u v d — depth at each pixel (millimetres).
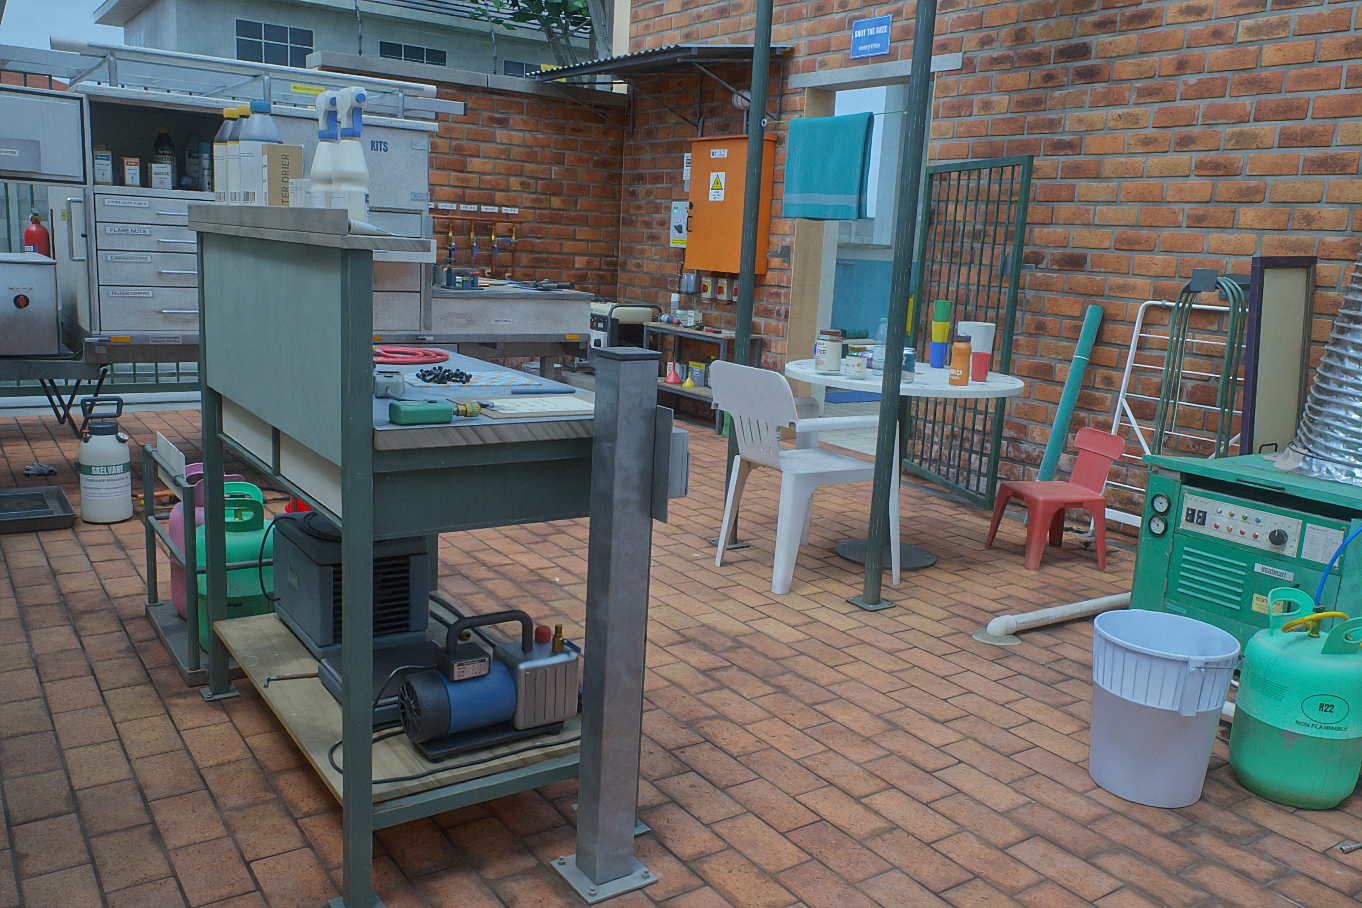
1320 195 4144
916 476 5927
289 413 2029
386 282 4822
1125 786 2473
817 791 2439
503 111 7502
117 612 3287
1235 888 2151
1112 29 4804
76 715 2604
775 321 6807
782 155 6645
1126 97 4769
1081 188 4980
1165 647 2637
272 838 2134
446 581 3741
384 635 2538
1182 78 4561
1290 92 4212
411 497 1862
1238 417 4457
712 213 6922
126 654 2975
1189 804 2466
